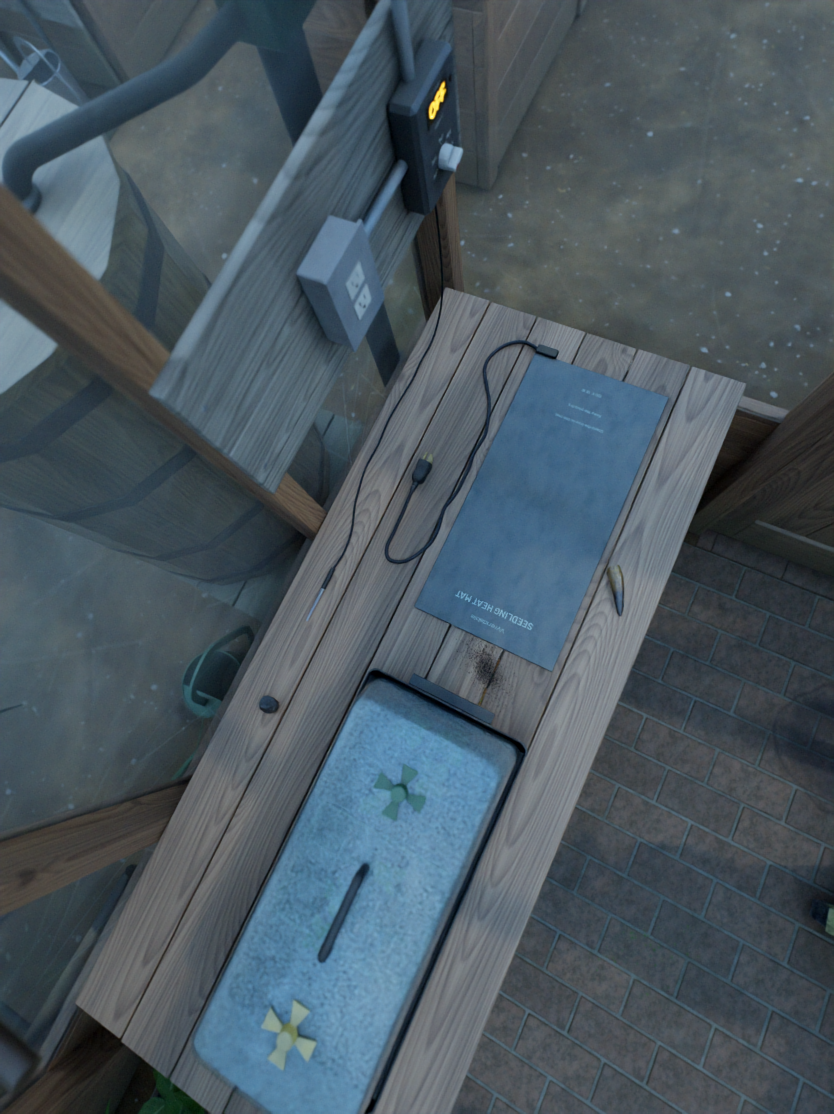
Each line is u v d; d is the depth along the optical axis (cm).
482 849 80.3
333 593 98.4
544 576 93.0
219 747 95.1
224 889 89.6
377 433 104.3
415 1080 79.6
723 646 160.0
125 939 90.1
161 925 89.8
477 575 94.8
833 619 157.2
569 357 102.0
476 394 103.1
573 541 93.7
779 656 157.3
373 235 74.7
